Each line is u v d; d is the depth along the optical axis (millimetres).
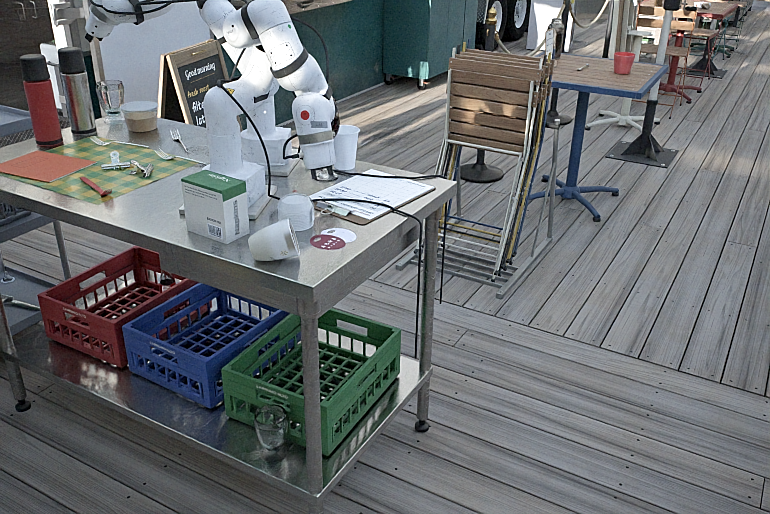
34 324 2914
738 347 2851
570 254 3548
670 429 2411
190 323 2410
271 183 1985
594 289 3245
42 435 2335
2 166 2051
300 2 4604
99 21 1806
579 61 4013
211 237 1667
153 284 2669
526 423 2427
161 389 2169
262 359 2138
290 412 1917
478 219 3904
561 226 3839
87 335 2396
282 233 1531
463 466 2244
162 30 3966
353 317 2230
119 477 2177
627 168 4653
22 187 1928
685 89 6513
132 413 2081
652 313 3068
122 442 2312
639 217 3962
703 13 5662
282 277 1515
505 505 2103
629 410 2495
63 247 2703
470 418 2444
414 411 2471
